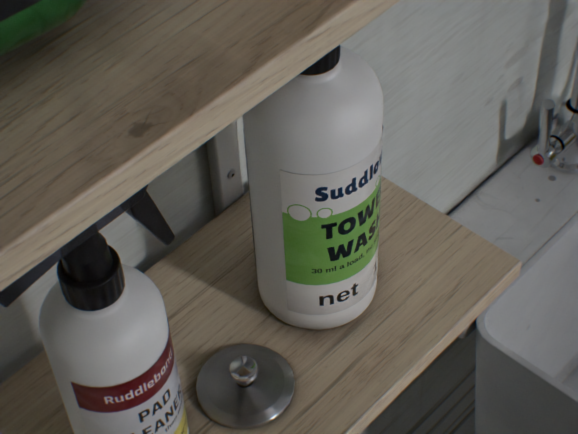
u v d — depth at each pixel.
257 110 0.660
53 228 0.401
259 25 0.467
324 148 0.654
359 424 0.744
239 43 0.460
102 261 0.583
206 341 0.789
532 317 1.278
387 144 1.063
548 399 1.120
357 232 0.723
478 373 1.202
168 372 0.653
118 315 0.606
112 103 0.437
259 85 0.453
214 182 0.859
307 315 0.776
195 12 0.475
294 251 0.726
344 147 0.659
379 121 0.675
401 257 0.835
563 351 1.432
